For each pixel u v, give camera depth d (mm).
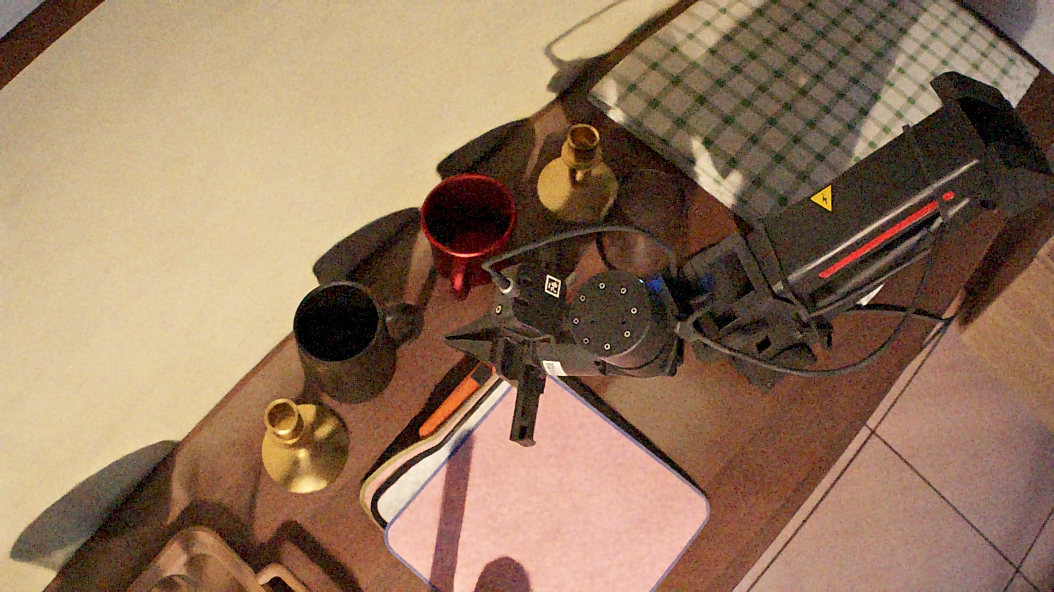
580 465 843
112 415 724
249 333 829
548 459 844
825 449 858
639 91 961
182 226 637
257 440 850
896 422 1735
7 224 479
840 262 633
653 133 949
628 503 832
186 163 591
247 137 627
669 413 866
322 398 865
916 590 1627
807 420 867
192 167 599
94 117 484
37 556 755
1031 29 1334
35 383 605
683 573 818
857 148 945
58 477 710
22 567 743
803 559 1646
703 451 855
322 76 645
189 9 484
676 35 988
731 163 937
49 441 666
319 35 605
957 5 1039
